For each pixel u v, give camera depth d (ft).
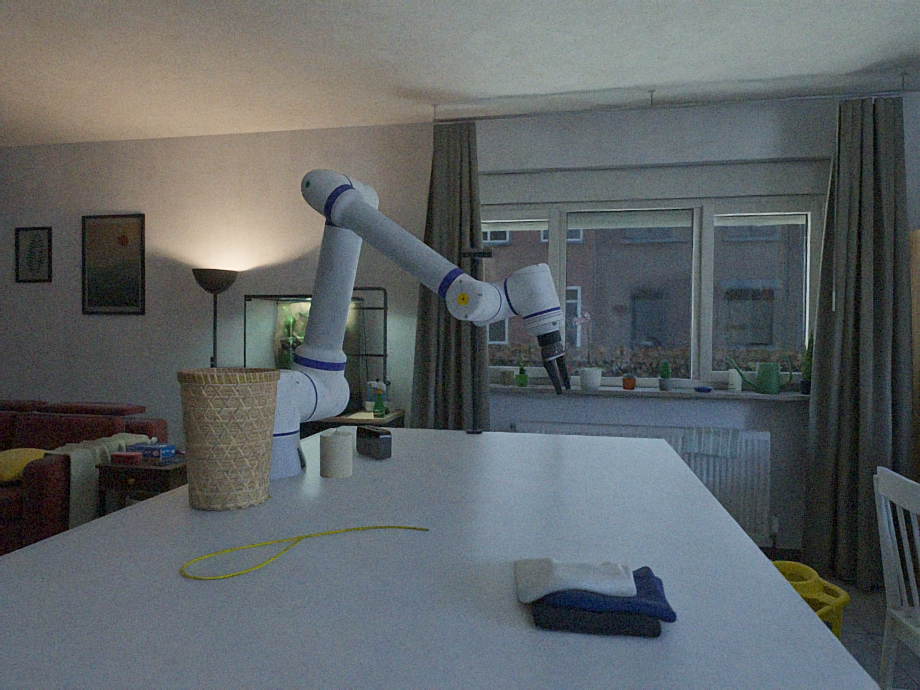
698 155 11.389
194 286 13.512
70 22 8.545
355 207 5.248
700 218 11.691
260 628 2.645
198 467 4.693
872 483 9.969
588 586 2.787
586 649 2.497
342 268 5.869
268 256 13.149
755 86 10.488
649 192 11.791
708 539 3.857
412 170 12.487
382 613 2.797
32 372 14.388
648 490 5.052
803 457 11.104
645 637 2.601
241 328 13.300
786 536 11.179
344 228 5.812
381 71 10.030
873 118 10.131
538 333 5.057
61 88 10.893
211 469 4.301
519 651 2.476
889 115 9.878
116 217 13.819
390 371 12.640
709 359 11.626
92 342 14.052
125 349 13.882
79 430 12.001
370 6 8.033
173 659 2.391
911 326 10.003
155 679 2.253
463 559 3.472
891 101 9.865
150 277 13.728
